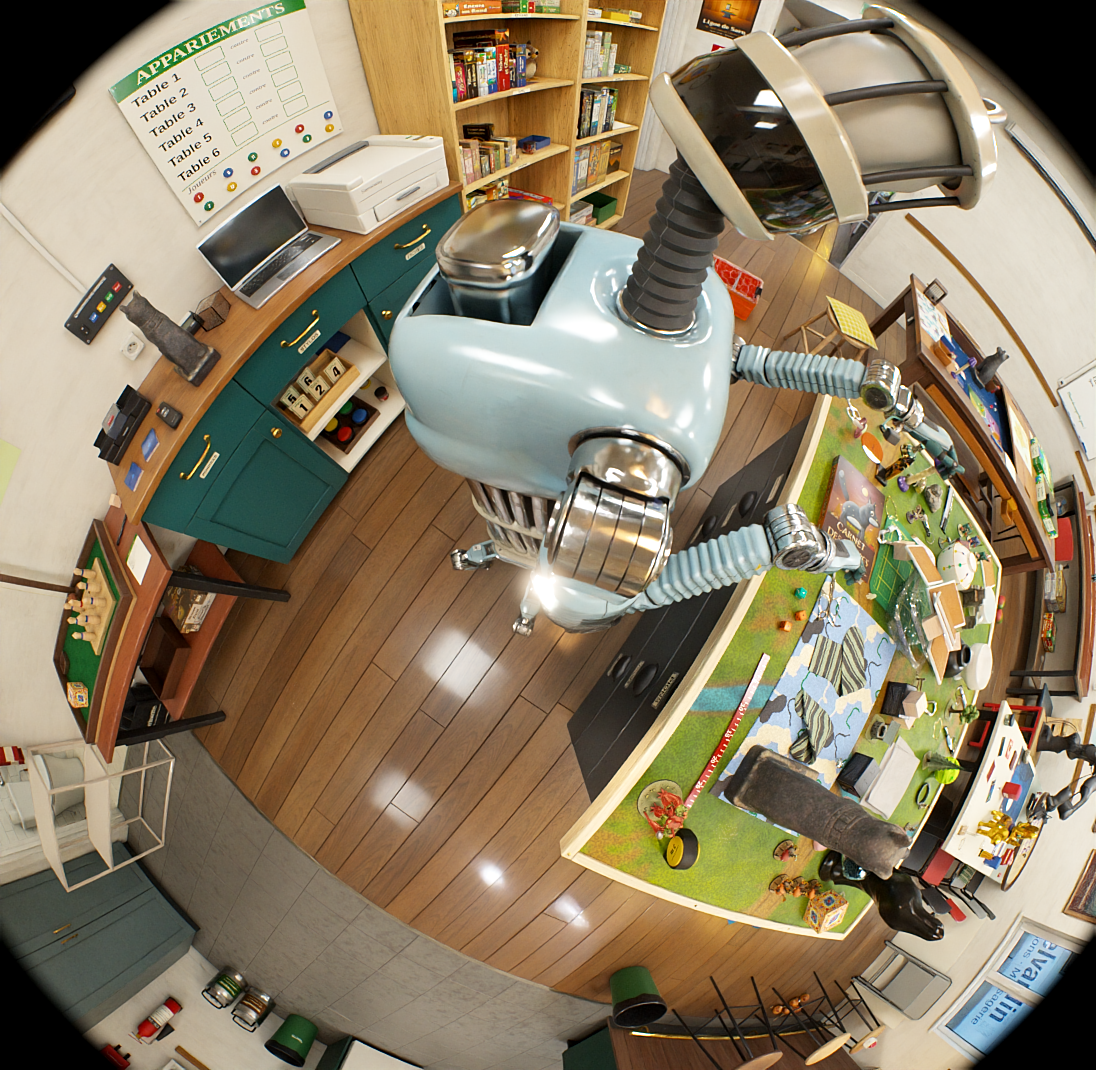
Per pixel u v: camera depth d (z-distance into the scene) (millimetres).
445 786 1310
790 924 438
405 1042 871
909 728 489
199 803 1188
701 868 480
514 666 1410
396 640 1414
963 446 1419
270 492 1075
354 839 1235
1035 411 1175
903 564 589
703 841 492
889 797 486
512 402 304
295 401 1052
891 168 61
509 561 1234
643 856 487
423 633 1423
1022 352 1001
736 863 481
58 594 569
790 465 735
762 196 117
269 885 1126
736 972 1067
